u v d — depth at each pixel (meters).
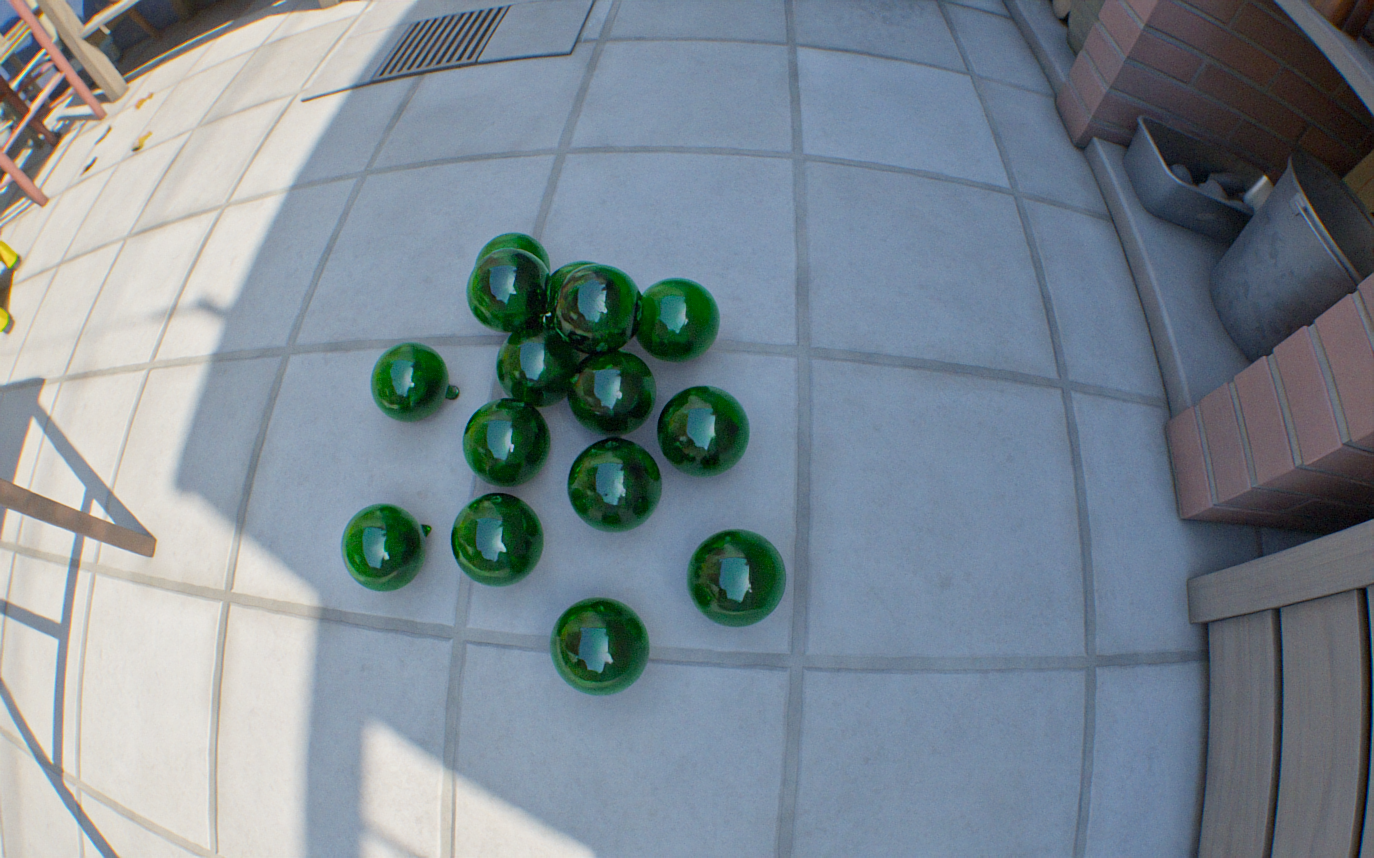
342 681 0.500
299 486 0.551
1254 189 0.595
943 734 0.491
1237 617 0.447
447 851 0.461
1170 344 0.566
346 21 0.831
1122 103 0.588
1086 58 0.604
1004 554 0.534
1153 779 0.470
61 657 0.489
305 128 0.720
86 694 0.479
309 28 0.840
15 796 0.424
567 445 0.561
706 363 0.584
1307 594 0.345
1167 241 0.605
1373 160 0.372
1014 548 0.535
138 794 0.451
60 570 0.521
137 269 0.657
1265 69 0.419
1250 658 0.419
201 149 0.735
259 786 0.467
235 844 0.447
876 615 0.520
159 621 0.509
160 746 0.470
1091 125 0.646
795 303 0.603
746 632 0.516
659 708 0.499
